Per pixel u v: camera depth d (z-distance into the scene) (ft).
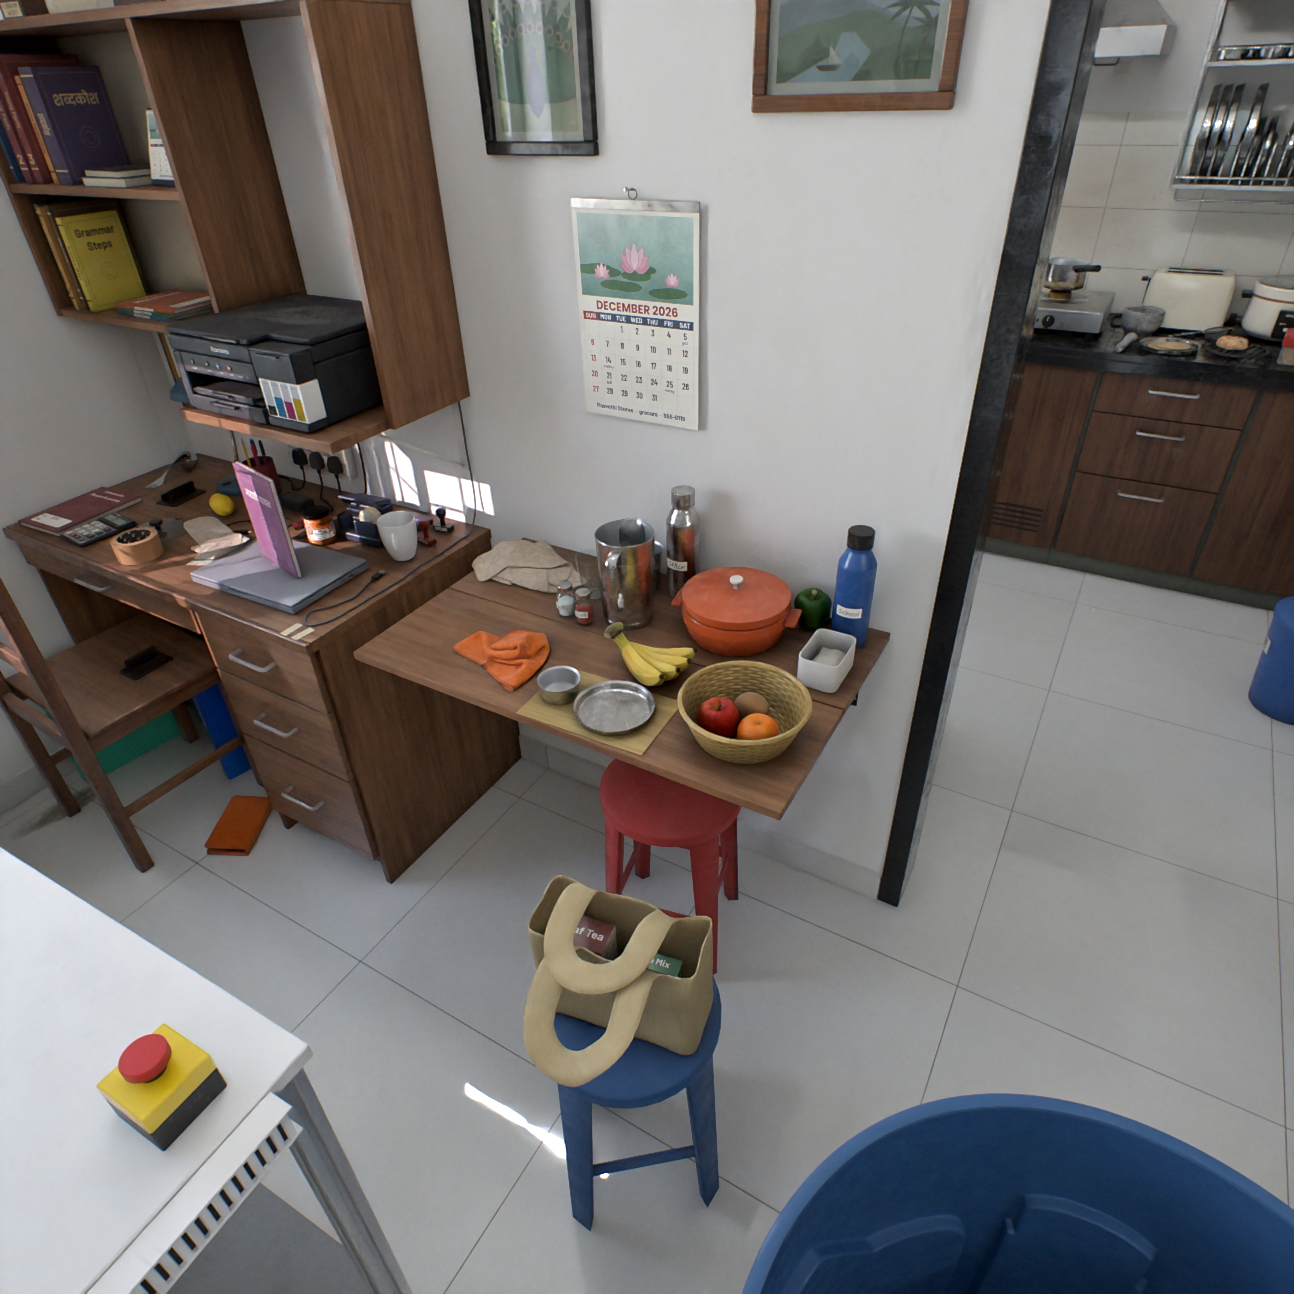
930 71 3.756
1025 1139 2.902
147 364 7.828
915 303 4.296
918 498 4.810
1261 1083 5.353
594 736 4.599
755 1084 5.453
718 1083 5.466
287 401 5.352
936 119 3.853
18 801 7.828
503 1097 5.436
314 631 5.586
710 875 5.609
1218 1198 2.658
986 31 3.602
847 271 4.386
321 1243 4.125
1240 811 7.271
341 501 7.317
